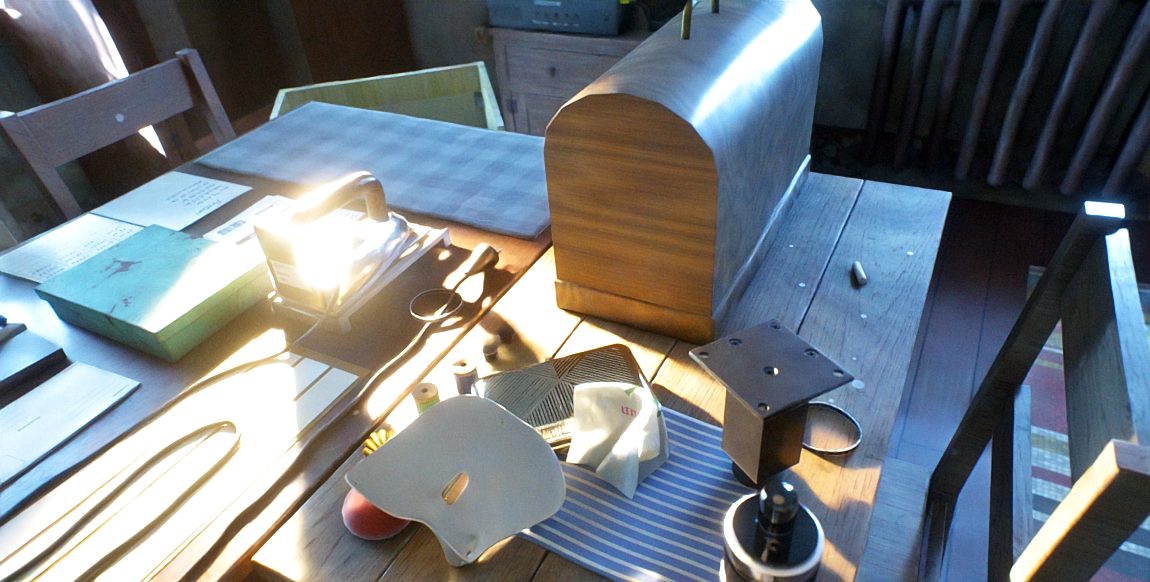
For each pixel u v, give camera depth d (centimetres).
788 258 97.4
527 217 112.9
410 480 66.9
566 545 64.7
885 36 218.0
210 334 95.4
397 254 104.1
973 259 221.4
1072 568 56.7
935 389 180.0
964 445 96.9
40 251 116.5
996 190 243.7
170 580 66.8
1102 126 205.8
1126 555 142.9
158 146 235.8
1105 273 69.8
